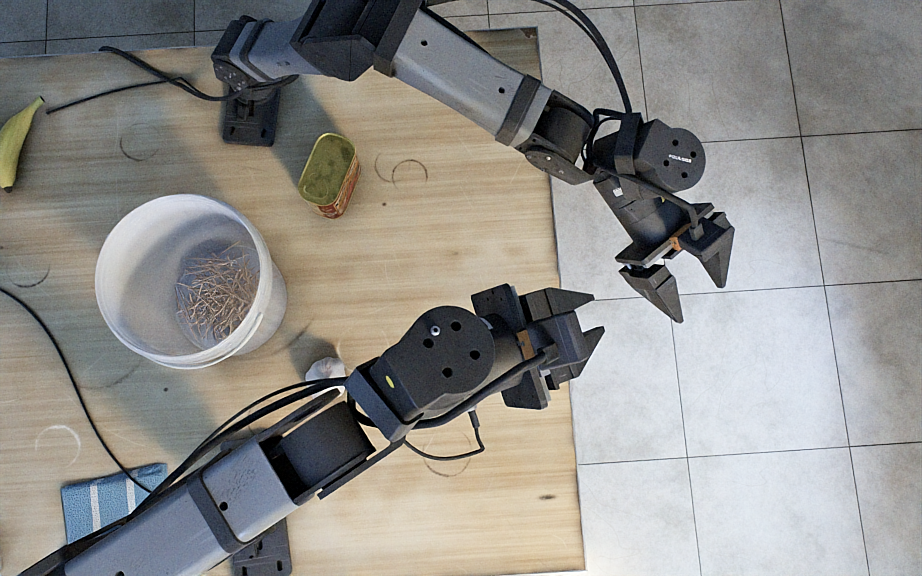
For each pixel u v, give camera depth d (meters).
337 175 0.945
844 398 1.716
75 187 1.025
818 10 1.892
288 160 1.033
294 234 1.014
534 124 0.700
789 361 1.731
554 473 0.957
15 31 1.879
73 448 0.962
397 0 0.685
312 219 1.018
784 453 1.693
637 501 1.674
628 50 1.872
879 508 1.672
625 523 1.665
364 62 0.691
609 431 1.702
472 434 0.966
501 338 0.540
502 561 0.937
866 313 1.752
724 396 1.716
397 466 0.958
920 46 1.875
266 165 1.032
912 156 1.822
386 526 0.945
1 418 0.969
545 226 1.016
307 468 0.486
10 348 0.985
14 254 1.008
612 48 1.873
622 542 1.658
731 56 1.869
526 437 0.965
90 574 0.495
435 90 0.695
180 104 1.048
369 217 1.018
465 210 1.020
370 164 1.032
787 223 1.791
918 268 1.771
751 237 1.785
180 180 1.027
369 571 0.935
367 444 0.502
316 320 0.993
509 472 0.957
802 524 1.665
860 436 1.700
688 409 1.711
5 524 0.945
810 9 1.893
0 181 1.002
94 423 0.968
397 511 0.948
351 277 1.003
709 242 0.681
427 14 0.683
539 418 0.970
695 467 1.687
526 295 0.544
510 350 0.539
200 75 1.056
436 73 0.683
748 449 1.695
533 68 1.058
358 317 0.993
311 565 0.936
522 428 0.967
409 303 0.997
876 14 1.891
